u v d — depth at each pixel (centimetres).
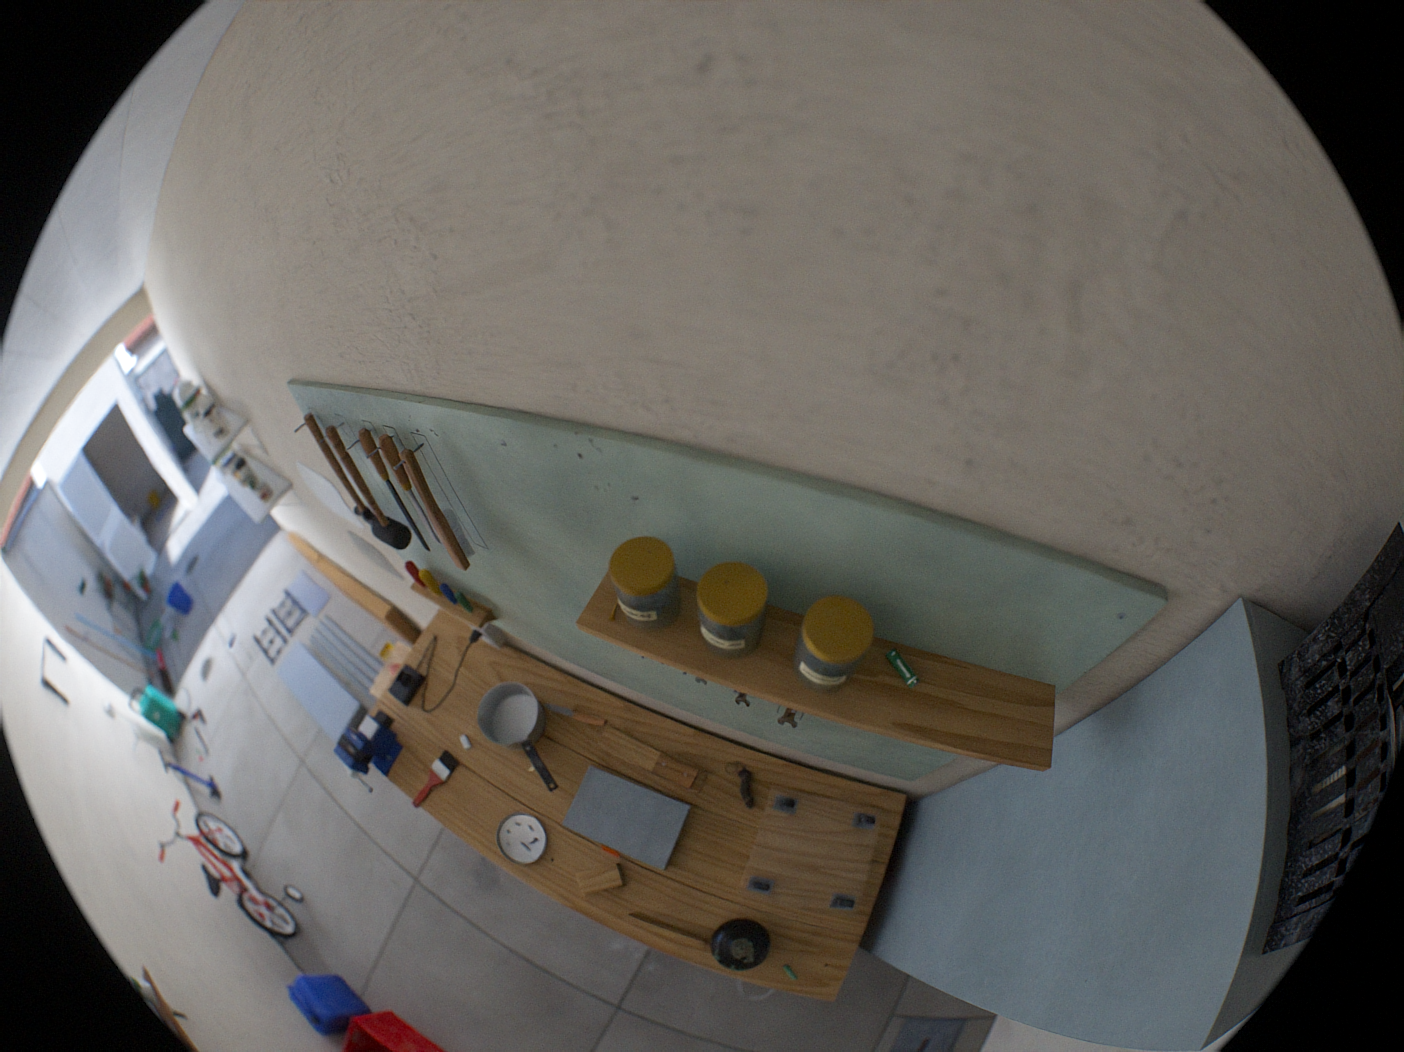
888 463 35.0
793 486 38.7
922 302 24.5
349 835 154.2
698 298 30.8
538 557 71.1
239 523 313.6
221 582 263.4
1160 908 15.6
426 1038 85.5
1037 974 25.8
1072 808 40.4
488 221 30.5
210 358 93.8
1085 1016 13.4
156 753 125.2
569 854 94.4
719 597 44.2
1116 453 24.2
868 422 33.1
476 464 57.4
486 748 112.5
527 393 45.6
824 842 93.4
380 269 38.2
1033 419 26.4
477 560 85.7
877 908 88.6
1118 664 38.5
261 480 147.8
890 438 33.2
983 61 11.2
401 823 164.2
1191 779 21.4
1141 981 10.7
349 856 146.4
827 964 73.0
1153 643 33.7
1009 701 43.3
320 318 49.3
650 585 45.4
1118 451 24.0
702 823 100.1
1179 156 8.0
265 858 129.1
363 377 56.5
